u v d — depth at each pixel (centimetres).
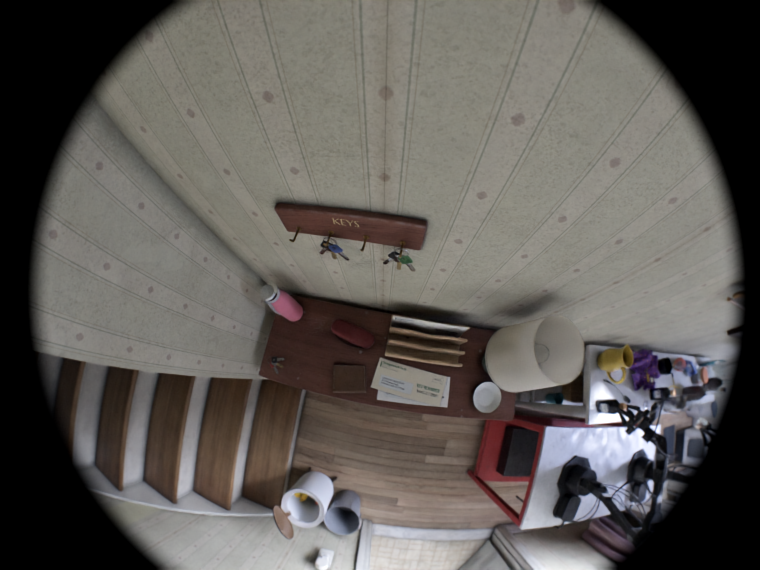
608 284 36.1
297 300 80.7
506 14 8.1
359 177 27.4
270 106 18.3
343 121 20.0
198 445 89.5
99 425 54.4
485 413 66.9
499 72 12.5
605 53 7.4
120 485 45.3
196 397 92.5
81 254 16.7
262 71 14.5
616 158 14.9
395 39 11.8
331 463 122.8
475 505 110.8
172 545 37.7
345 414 135.7
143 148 21.7
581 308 49.5
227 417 97.9
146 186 26.3
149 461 66.7
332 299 81.9
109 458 49.1
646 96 8.2
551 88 12.1
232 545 55.2
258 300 75.2
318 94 17.1
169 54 10.3
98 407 56.8
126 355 26.5
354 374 70.0
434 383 70.3
